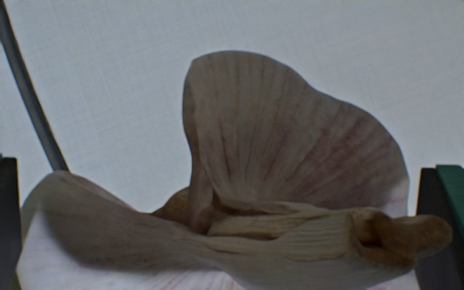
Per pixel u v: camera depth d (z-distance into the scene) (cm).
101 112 49.4
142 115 49.3
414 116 48.4
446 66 48.2
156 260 14.4
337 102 16.0
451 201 13.7
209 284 14.5
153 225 14.3
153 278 14.4
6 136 50.0
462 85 48.2
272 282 13.0
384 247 11.7
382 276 11.8
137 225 14.3
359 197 15.0
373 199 15.2
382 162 15.4
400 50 48.3
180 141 49.2
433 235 11.8
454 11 48.0
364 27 48.4
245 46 48.8
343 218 11.6
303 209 13.4
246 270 13.2
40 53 49.5
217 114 14.9
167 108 49.2
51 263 14.7
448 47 48.1
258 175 14.8
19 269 15.5
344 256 11.5
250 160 14.7
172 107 49.2
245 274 13.3
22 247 15.2
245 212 14.2
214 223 14.5
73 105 49.5
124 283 14.4
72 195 14.8
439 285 13.4
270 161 14.8
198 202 15.6
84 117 49.5
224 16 48.8
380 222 11.7
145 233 14.3
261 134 14.8
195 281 14.4
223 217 14.4
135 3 49.0
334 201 14.9
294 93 15.4
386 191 15.4
